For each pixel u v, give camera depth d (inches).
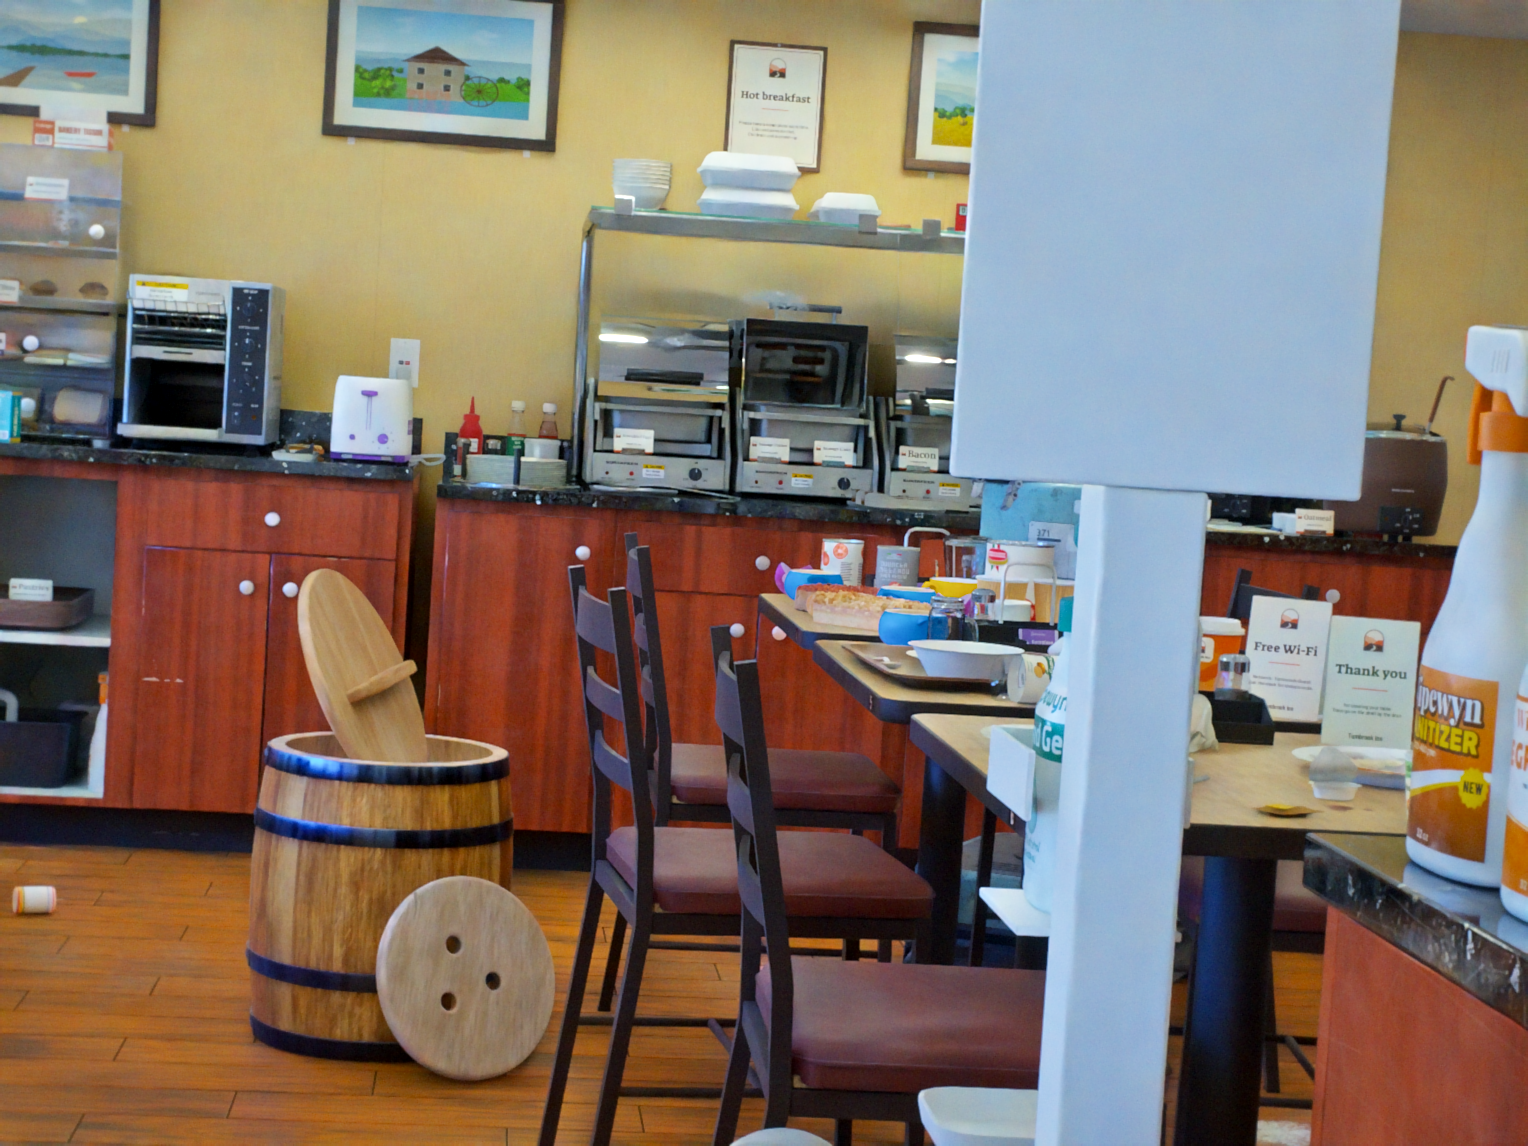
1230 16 43.45
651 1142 158.52
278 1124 157.38
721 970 206.59
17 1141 151.04
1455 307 271.85
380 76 259.58
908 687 138.71
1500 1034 46.20
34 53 256.34
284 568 238.25
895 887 140.40
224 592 237.90
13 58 256.19
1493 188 271.34
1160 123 43.46
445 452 262.33
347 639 177.79
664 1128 161.68
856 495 245.51
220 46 258.32
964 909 201.02
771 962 104.46
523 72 260.85
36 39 256.26
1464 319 272.03
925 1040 106.11
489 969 171.53
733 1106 120.04
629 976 137.97
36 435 257.85
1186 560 44.02
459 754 184.31
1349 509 248.07
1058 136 43.32
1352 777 107.70
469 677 238.60
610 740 240.97
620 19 261.77
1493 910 49.41
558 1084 153.14
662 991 198.13
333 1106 161.91
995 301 43.41
